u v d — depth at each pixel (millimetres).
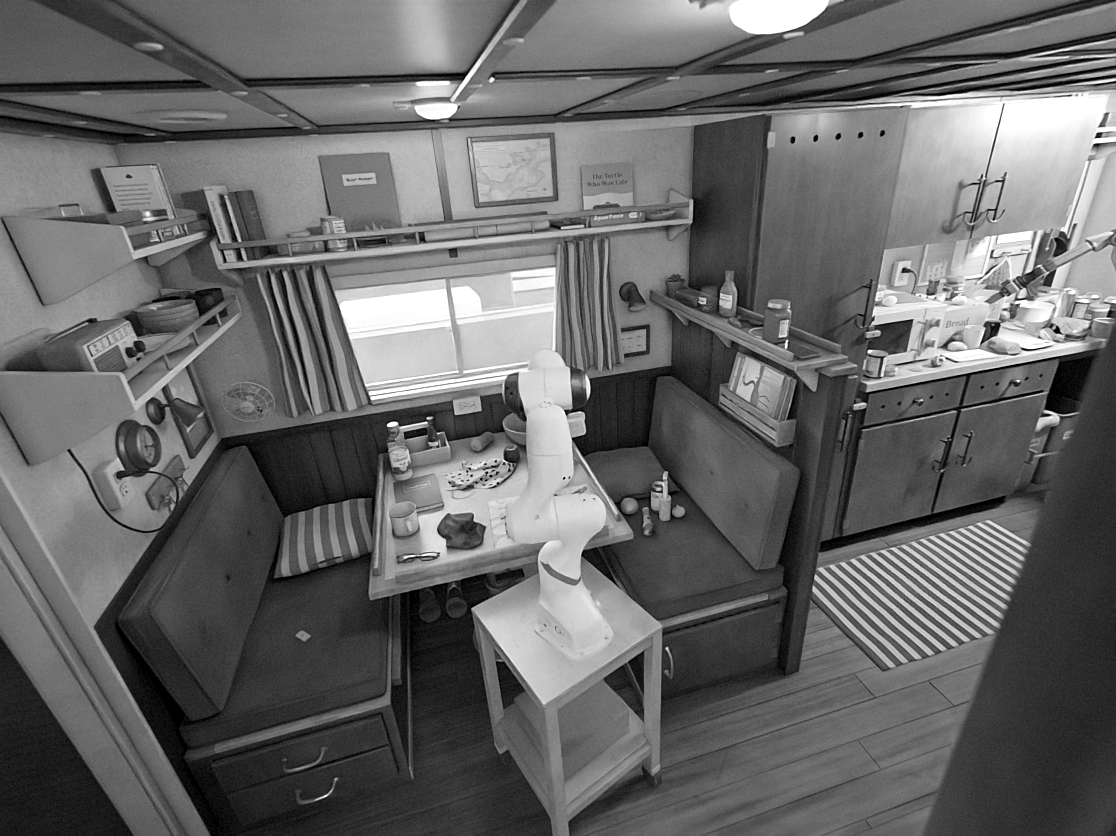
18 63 726
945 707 1906
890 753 1775
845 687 1997
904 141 1916
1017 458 2746
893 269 2681
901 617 2267
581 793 1517
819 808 1641
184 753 1530
